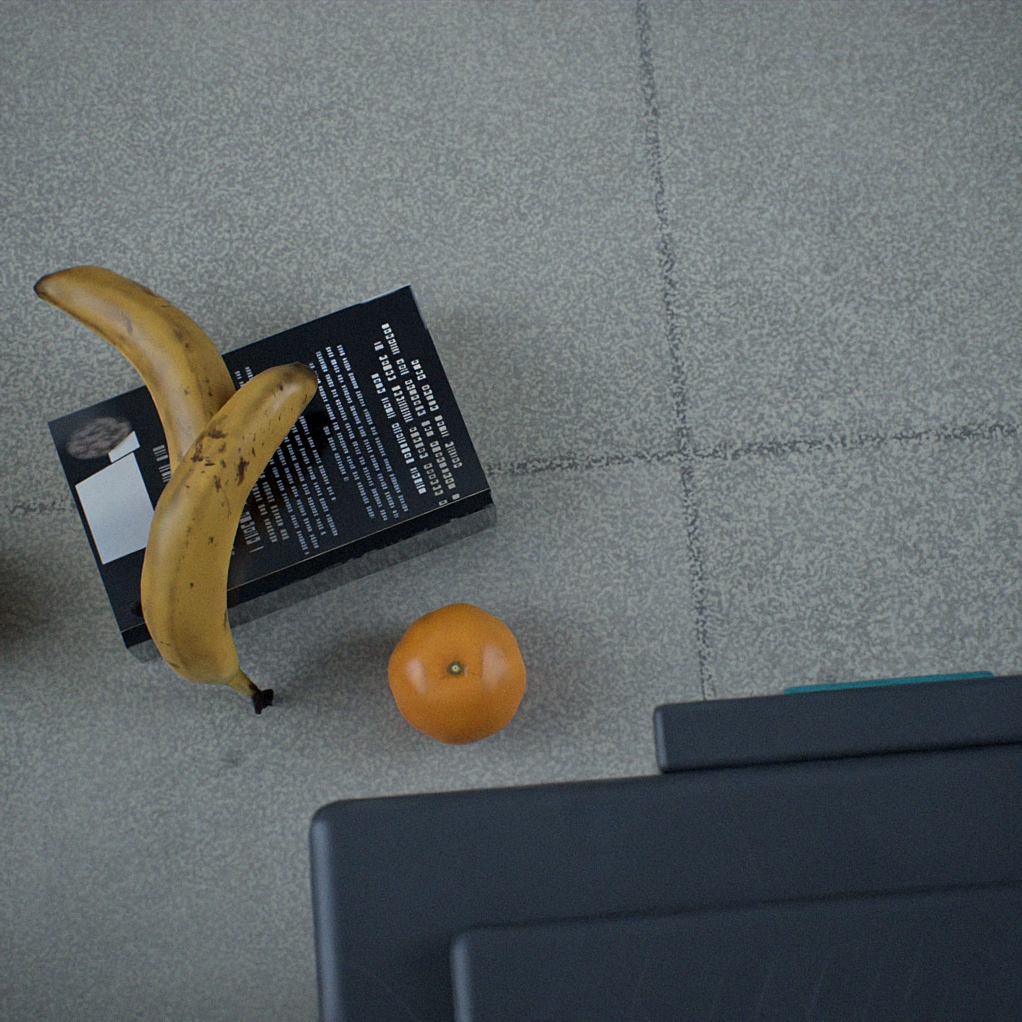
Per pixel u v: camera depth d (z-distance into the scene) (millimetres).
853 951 542
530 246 1070
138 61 1096
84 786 1016
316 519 996
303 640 1029
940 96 1083
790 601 1028
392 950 557
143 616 984
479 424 1051
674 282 1065
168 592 945
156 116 1089
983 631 1024
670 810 563
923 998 540
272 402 946
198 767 1017
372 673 1025
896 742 575
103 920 1002
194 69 1094
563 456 1047
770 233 1069
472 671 972
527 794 566
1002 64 1086
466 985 543
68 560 1040
